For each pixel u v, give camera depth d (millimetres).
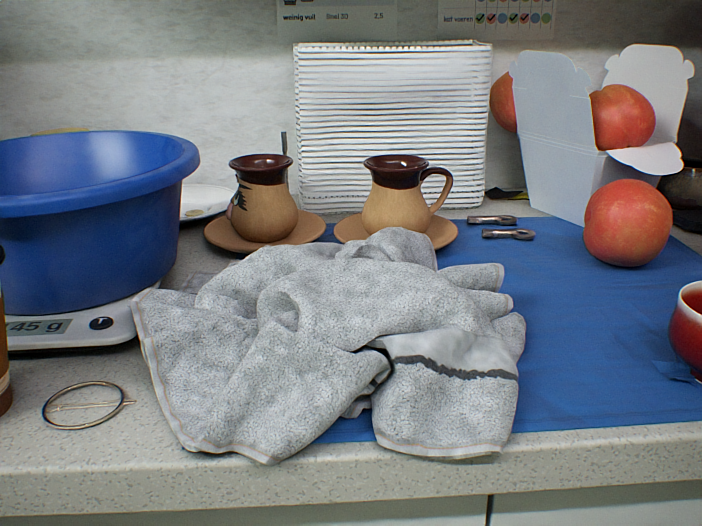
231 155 844
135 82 800
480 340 417
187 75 801
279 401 385
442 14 789
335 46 782
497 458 383
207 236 670
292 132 837
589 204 620
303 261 476
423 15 789
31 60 782
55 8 760
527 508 434
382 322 397
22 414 416
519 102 749
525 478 390
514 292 574
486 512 448
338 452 379
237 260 606
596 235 596
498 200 828
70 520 415
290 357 384
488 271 495
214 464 373
